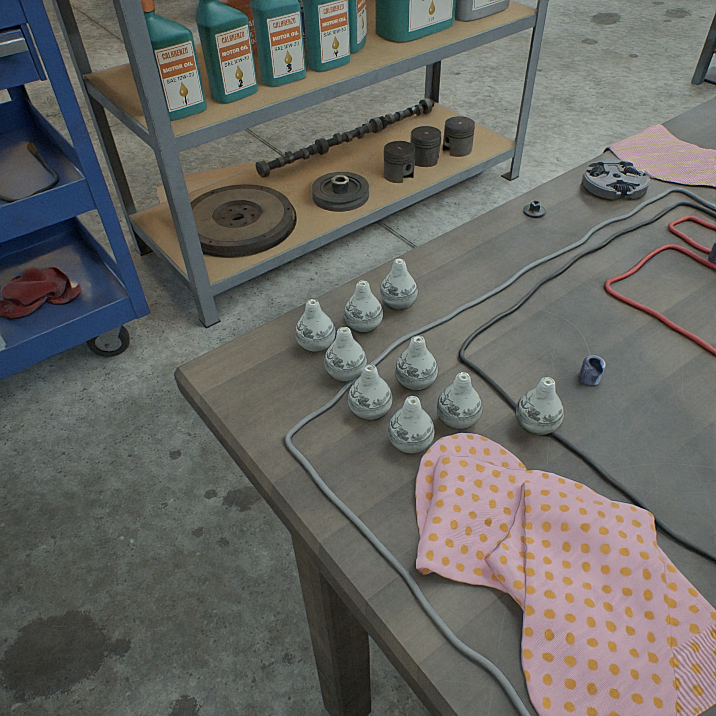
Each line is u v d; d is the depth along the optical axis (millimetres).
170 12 3446
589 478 433
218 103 1485
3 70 1101
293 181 2009
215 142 2446
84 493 1375
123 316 1528
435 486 411
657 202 660
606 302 556
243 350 524
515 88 2716
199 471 1407
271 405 483
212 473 1403
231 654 1138
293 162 2068
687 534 403
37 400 1561
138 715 1075
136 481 1393
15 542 1299
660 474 434
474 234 629
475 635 363
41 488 1387
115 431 1489
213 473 1403
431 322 543
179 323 1742
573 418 468
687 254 598
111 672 1123
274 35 1462
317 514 418
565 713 332
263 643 1150
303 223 1849
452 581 385
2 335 1518
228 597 1209
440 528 388
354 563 394
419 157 2033
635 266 583
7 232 1255
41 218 1280
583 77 2773
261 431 466
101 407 1541
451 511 395
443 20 1746
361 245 1972
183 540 1293
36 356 1446
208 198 1891
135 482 1391
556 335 529
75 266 1698
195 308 1784
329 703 1008
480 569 387
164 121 1336
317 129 2502
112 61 3002
